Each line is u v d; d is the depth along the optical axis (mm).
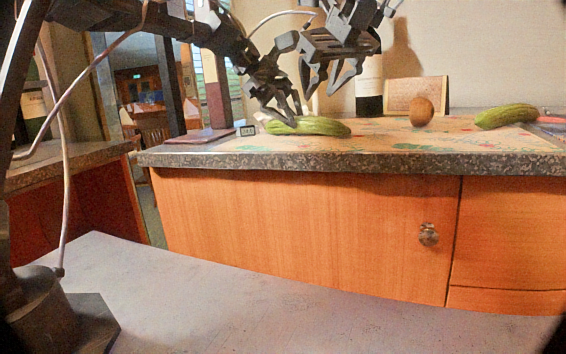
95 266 432
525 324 245
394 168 376
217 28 469
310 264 502
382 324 284
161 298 353
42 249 782
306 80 451
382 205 422
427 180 388
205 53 659
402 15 759
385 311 300
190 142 582
